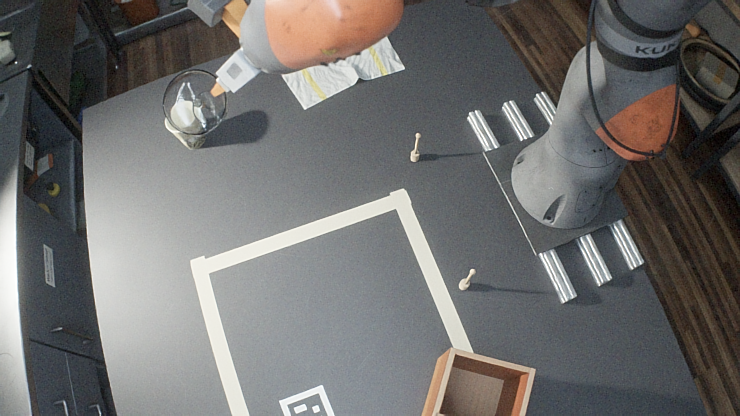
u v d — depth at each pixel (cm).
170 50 247.8
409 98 123.5
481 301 101.1
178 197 111.5
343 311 100.3
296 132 119.0
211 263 104.5
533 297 101.3
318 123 120.1
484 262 104.8
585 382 93.1
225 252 105.6
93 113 123.0
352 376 94.5
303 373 94.7
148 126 120.5
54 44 154.6
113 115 122.5
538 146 99.7
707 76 201.4
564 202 97.9
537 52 246.0
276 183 113.0
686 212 205.8
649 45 53.3
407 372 94.9
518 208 106.3
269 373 94.6
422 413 90.7
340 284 102.7
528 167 102.5
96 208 110.2
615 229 105.2
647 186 211.7
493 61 129.4
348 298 101.5
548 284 102.5
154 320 98.7
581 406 90.9
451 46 131.6
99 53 223.2
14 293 97.4
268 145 117.5
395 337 98.0
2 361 90.0
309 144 117.5
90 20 206.6
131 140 118.7
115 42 243.2
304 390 93.2
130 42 252.3
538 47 247.7
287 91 124.6
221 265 104.3
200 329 98.2
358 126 119.7
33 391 89.6
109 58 233.7
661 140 67.9
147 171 114.6
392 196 111.5
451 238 107.2
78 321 127.1
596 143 86.7
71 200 153.2
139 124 120.9
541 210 102.4
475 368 88.2
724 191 210.9
